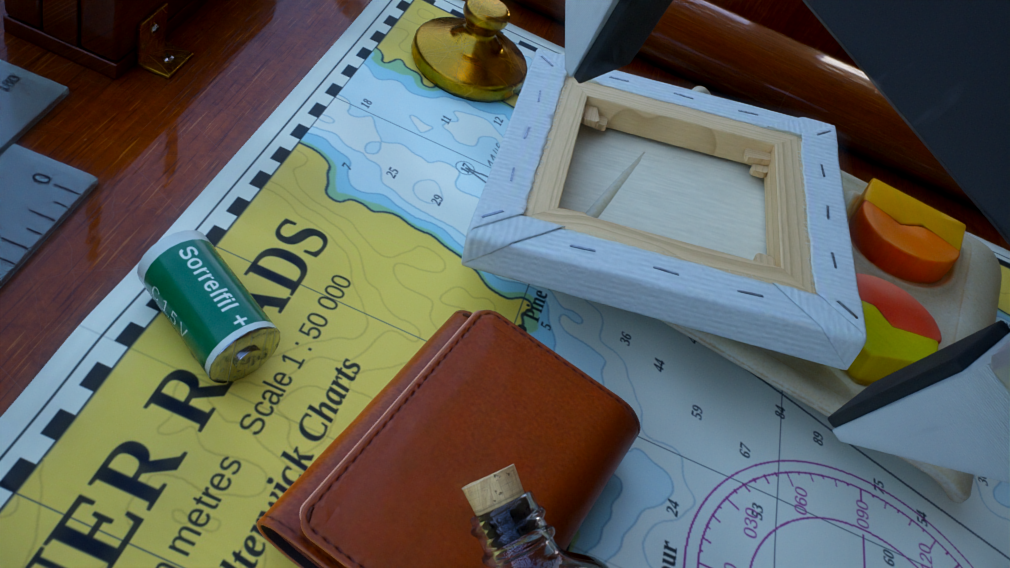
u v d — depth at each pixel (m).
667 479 0.330
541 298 0.374
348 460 0.263
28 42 0.381
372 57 0.453
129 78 0.386
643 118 0.423
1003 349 0.111
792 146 0.418
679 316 0.335
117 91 0.378
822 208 0.383
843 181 0.475
